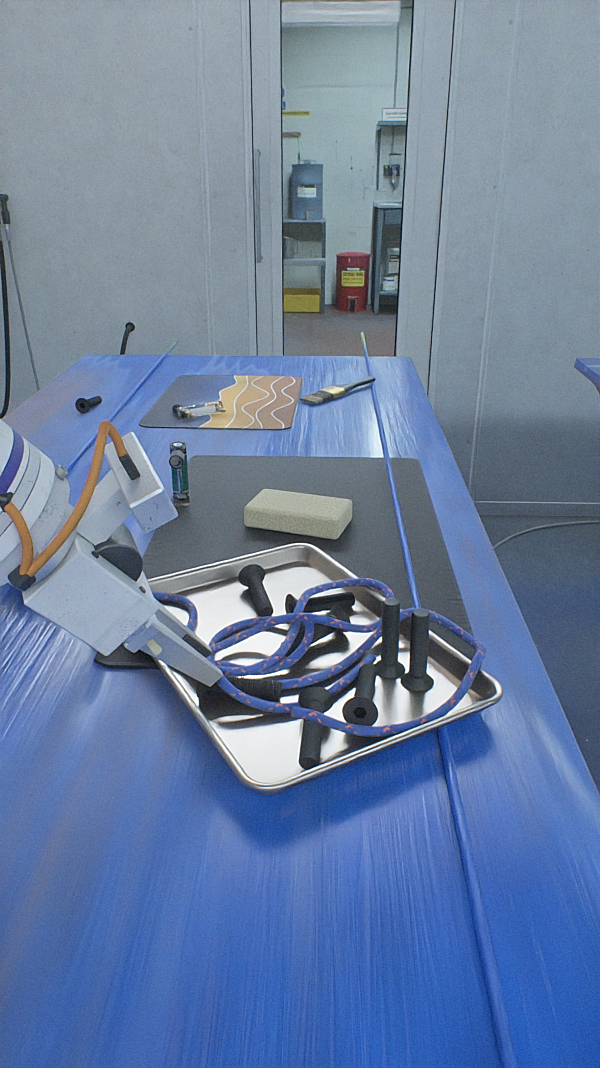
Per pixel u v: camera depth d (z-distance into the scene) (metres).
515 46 2.343
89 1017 0.433
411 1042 0.420
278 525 0.989
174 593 0.851
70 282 2.681
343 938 0.477
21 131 2.493
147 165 2.520
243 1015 0.434
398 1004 0.439
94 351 2.777
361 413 1.491
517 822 0.561
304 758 0.591
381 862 0.529
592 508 2.943
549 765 0.614
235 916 0.491
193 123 2.465
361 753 0.589
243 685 0.672
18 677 0.721
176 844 0.543
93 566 0.522
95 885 0.512
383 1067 0.408
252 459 1.245
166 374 1.773
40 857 0.533
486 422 2.831
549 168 2.481
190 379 1.720
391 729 0.630
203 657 0.630
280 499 1.015
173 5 2.336
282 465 1.220
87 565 0.520
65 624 0.537
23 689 0.704
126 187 2.550
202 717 0.629
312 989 0.447
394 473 1.188
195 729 0.654
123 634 0.560
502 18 2.319
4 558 0.482
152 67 2.405
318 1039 0.422
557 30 2.327
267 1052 0.415
